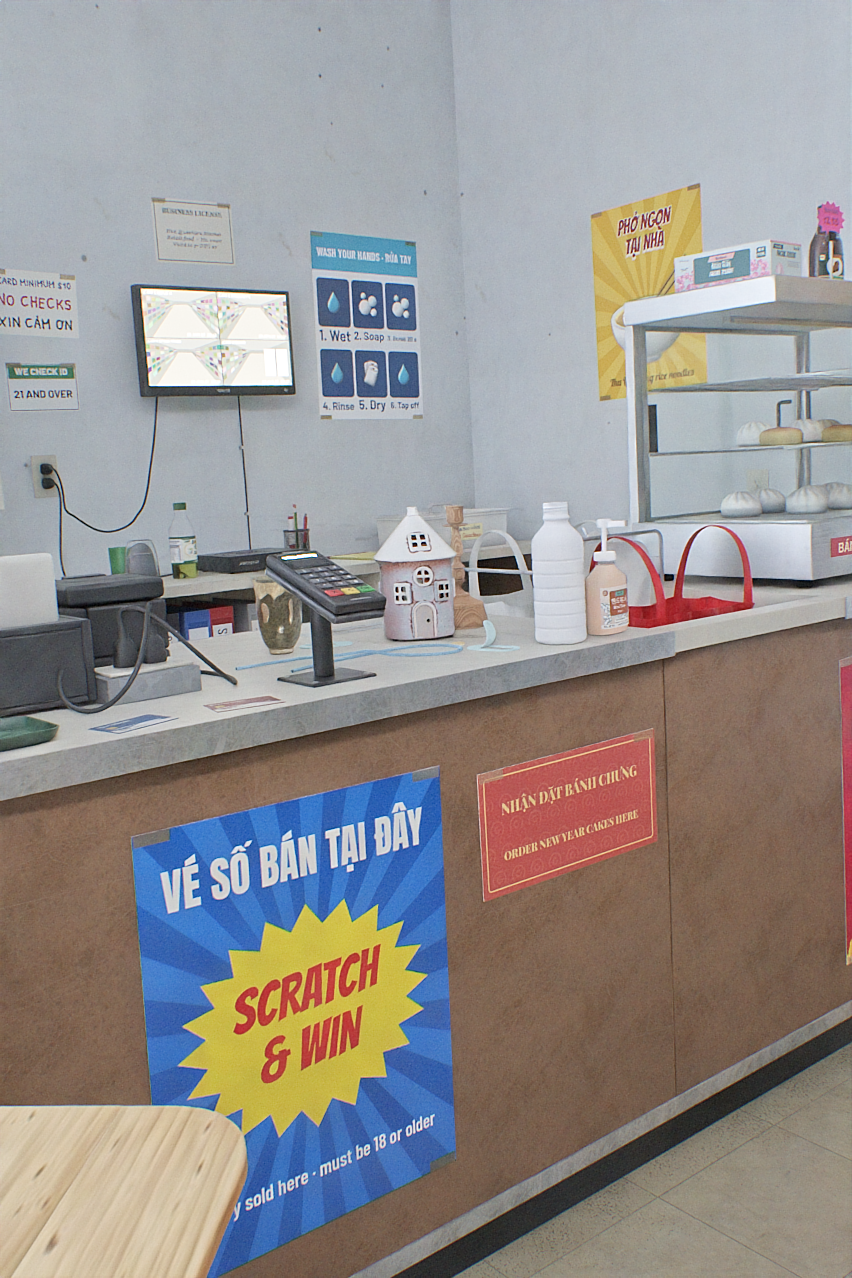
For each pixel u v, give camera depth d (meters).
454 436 4.228
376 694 1.516
